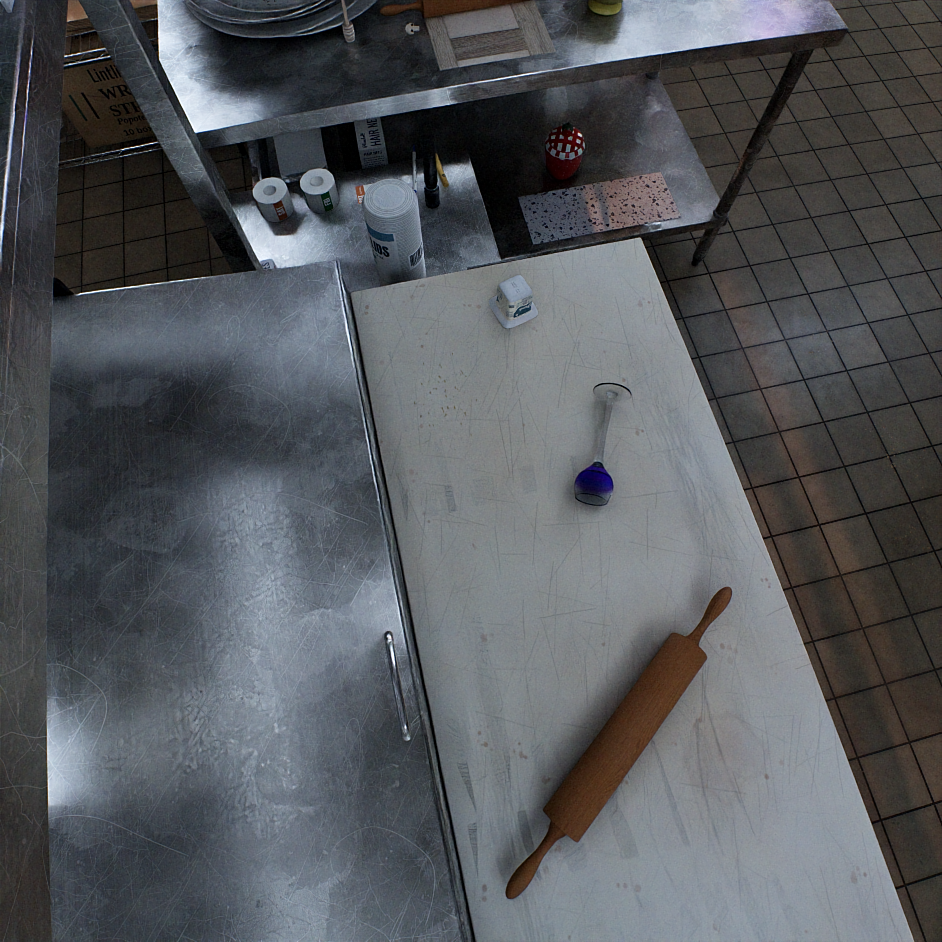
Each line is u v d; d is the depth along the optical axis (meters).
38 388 0.318
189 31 1.300
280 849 0.586
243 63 1.260
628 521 0.810
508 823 0.688
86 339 0.767
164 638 0.647
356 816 0.603
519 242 1.851
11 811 0.236
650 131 2.007
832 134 2.327
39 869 0.243
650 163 1.958
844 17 2.572
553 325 0.915
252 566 0.684
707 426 0.856
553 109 2.046
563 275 0.947
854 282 2.084
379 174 1.309
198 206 0.818
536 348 0.902
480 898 0.662
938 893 1.455
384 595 0.687
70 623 0.642
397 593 0.690
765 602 0.771
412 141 2.001
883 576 1.731
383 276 1.118
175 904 0.560
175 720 0.619
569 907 0.658
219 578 0.675
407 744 0.632
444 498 0.823
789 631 0.758
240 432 0.741
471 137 2.004
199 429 0.738
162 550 0.680
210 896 0.566
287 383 0.772
